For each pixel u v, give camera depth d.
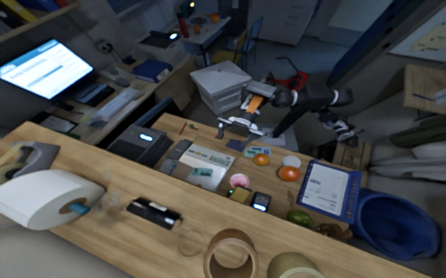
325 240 0.280
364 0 2.086
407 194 0.889
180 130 0.933
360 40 1.769
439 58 1.027
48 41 0.927
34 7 0.850
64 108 1.185
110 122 1.168
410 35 0.964
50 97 1.062
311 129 1.907
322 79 2.324
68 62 1.055
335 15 2.361
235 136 0.906
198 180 0.721
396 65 1.172
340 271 0.259
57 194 0.238
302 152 1.762
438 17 0.848
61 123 1.163
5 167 0.297
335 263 0.264
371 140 1.388
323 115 0.837
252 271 0.225
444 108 0.881
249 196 0.745
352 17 2.305
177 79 1.607
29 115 1.155
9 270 0.205
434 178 0.716
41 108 1.196
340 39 2.646
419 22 0.903
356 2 2.135
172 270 0.264
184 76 1.800
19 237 0.260
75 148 0.379
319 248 0.274
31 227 0.223
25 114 1.134
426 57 1.047
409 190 0.890
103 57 1.401
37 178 0.257
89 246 0.282
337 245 0.276
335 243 0.278
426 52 1.020
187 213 0.305
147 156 0.717
